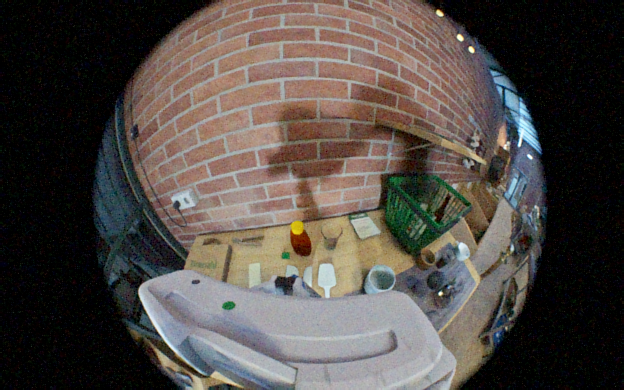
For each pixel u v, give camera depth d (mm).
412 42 154
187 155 318
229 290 69
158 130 188
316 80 298
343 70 282
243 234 577
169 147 259
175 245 514
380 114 400
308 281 407
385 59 246
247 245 527
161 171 290
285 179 504
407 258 460
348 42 205
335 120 401
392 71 280
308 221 673
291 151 439
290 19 112
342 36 186
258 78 253
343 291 387
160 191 333
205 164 373
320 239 566
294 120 376
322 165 499
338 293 382
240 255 485
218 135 329
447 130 468
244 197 505
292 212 612
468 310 449
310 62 253
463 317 428
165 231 442
